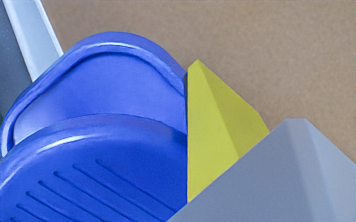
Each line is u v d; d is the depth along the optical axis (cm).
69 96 18.1
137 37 17.7
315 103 23.2
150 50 17.4
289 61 23.0
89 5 21.4
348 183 9.1
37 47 22.0
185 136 15.7
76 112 18.3
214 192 9.8
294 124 9.5
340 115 23.4
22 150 14.8
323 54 23.2
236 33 22.5
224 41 22.4
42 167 14.8
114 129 14.8
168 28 22.0
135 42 17.4
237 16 22.5
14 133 18.6
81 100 18.1
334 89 23.4
